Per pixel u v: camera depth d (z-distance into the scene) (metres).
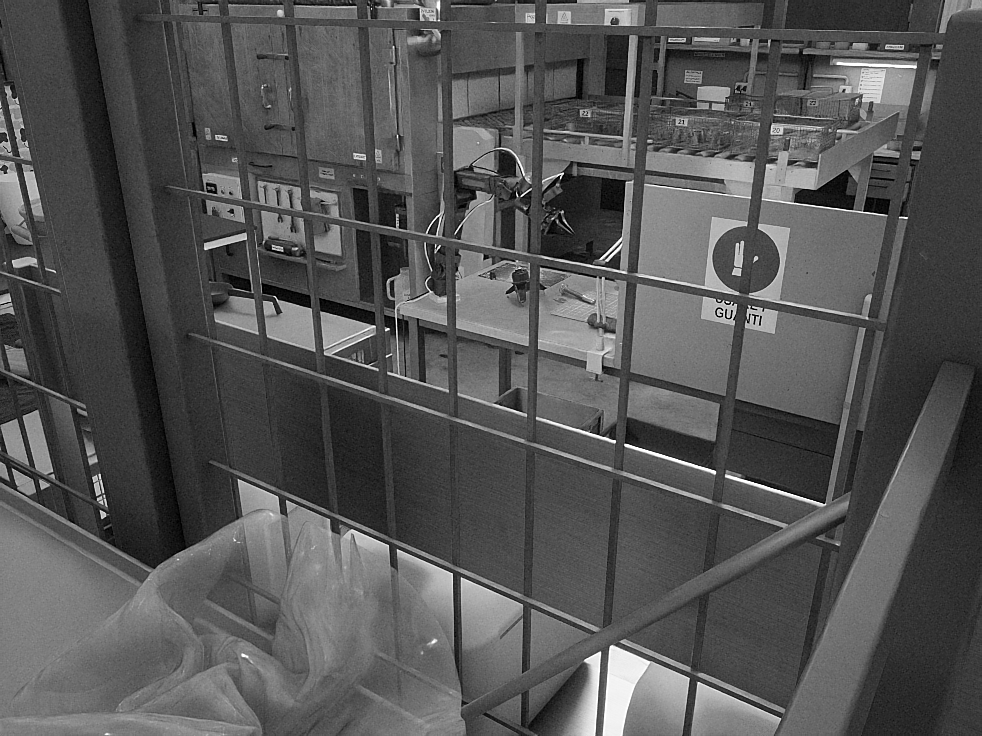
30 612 0.580
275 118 4.765
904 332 0.225
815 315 0.324
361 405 0.662
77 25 0.495
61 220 0.558
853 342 2.063
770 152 3.754
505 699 0.412
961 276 0.212
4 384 1.311
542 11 0.349
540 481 0.583
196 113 5.130
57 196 0.551
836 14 6.310
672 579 0.547
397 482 0.669
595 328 2.692
